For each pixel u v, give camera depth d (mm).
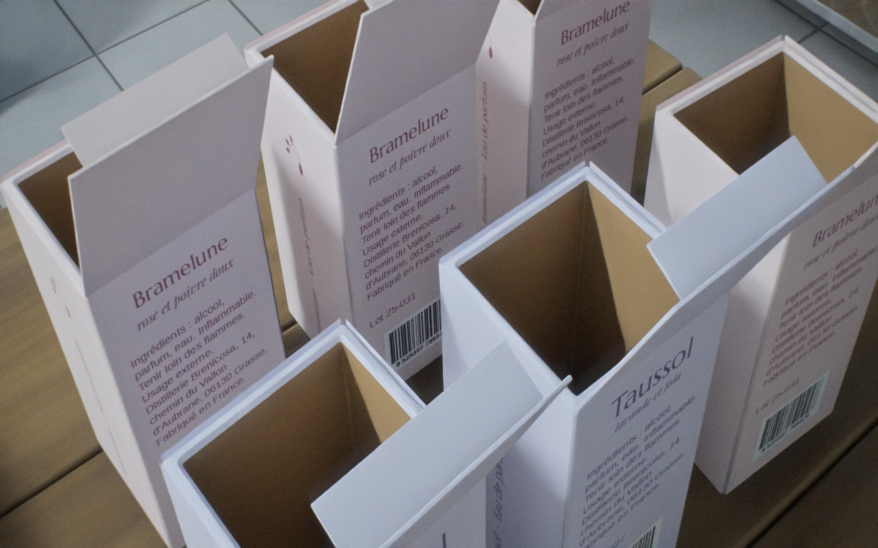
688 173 311
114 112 238
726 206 213
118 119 238
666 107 316
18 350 412
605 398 253
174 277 294
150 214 265
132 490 366
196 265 298
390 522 174
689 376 281
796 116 338
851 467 366
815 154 336
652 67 508
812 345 334
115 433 338
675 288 203
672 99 318
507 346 191
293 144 337
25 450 383
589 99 381
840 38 2036
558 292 321
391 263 354
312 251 364
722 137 339
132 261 278
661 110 315
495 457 201
